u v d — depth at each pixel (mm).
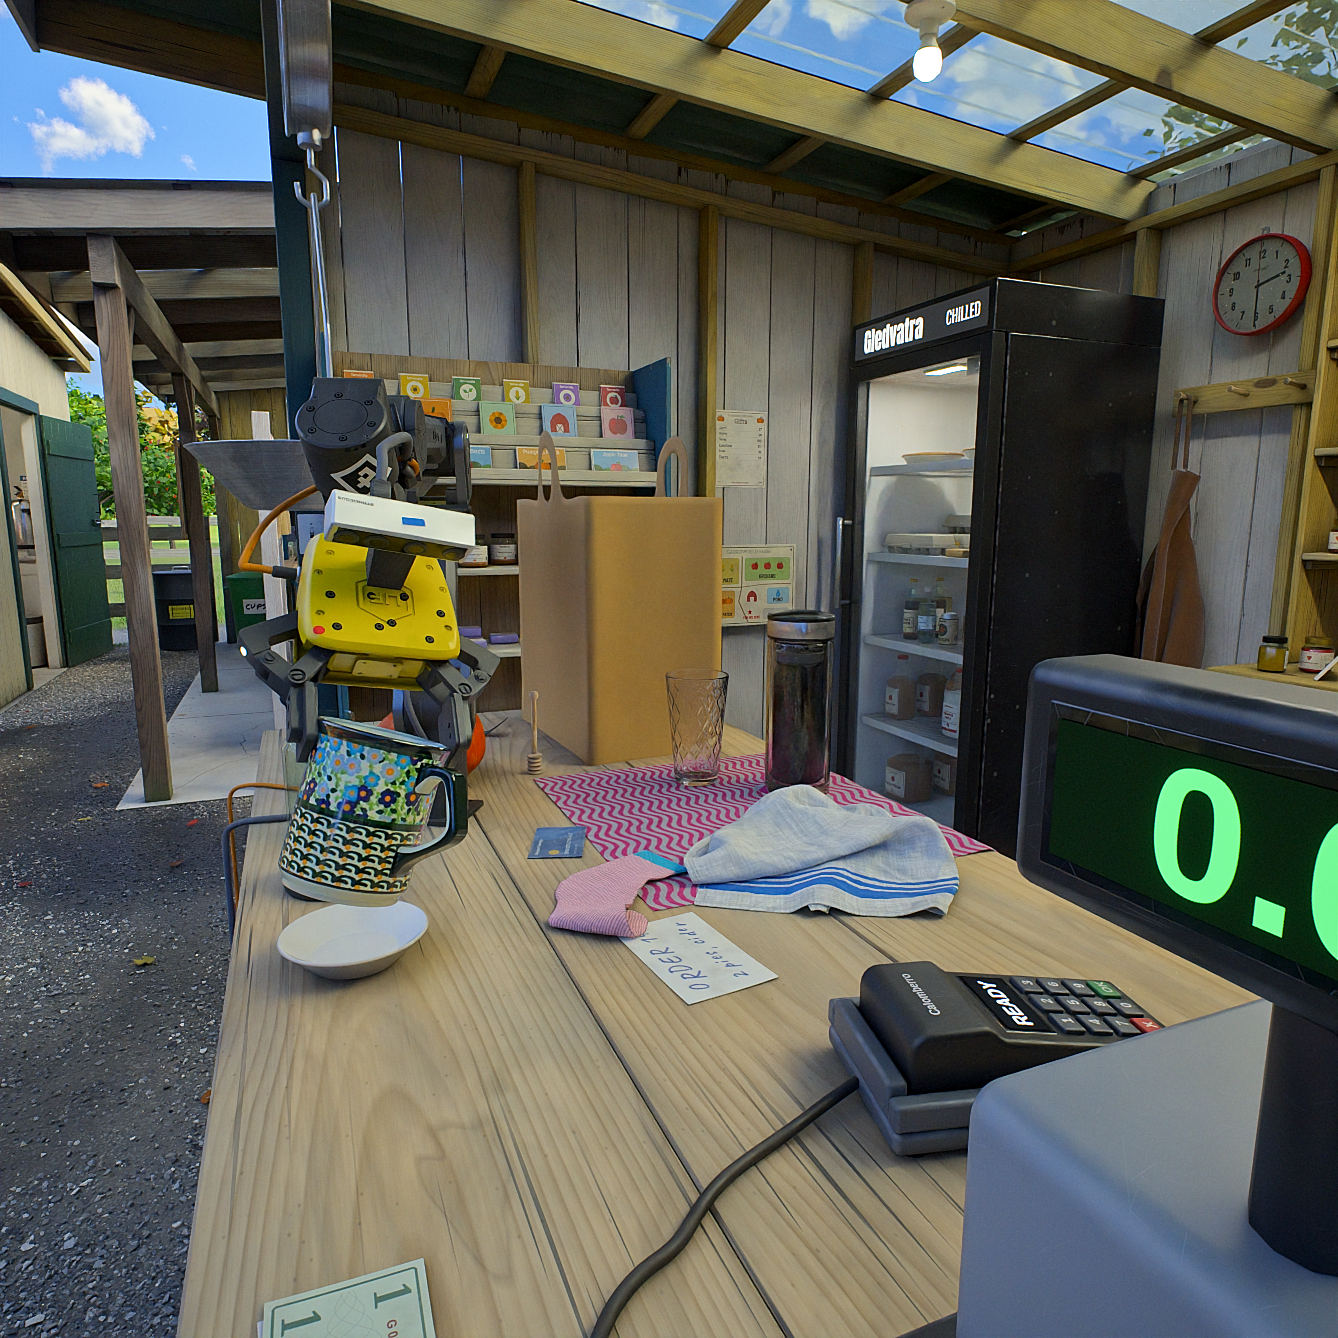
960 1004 501
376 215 2731
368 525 546
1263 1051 245
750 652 3470
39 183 3389
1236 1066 238
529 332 2885
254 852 898
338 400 605
